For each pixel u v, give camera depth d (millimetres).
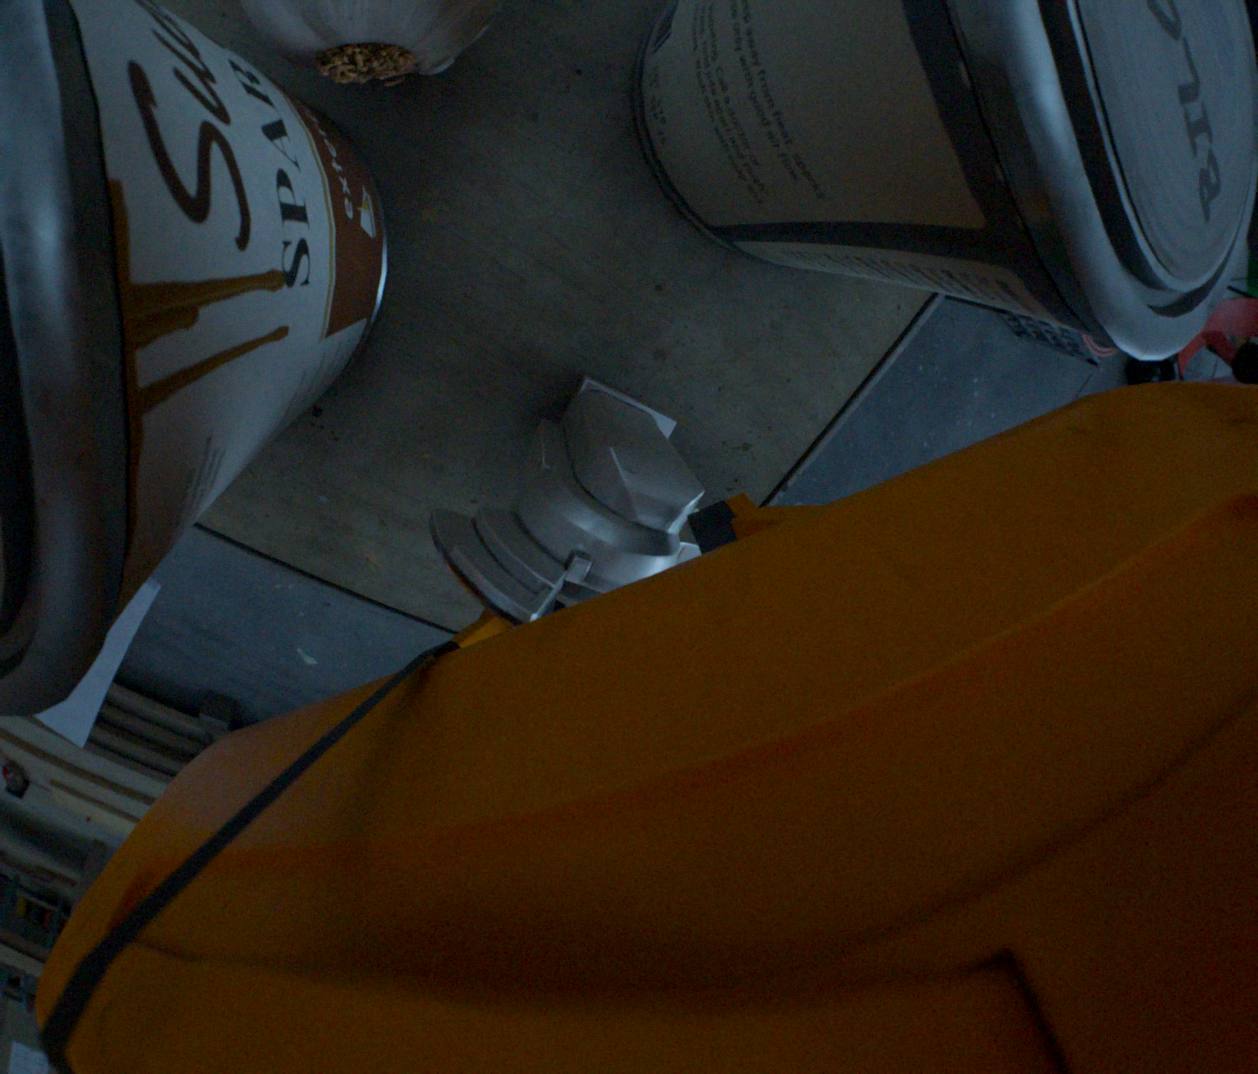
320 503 154
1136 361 1182
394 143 99
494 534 101
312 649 1062
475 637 97
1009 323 995
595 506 107
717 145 83
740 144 76
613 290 141
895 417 1106
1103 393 51
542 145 110
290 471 144
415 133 99
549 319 142
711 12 56
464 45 77
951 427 1170
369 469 153
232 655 1005
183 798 58
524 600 90
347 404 139
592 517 104
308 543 161
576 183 119
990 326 1012
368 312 114
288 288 59
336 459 147
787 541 56
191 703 1049
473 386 148
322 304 77
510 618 89
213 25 56
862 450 1139
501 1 81
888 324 168
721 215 111
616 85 103
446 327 135
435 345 137
